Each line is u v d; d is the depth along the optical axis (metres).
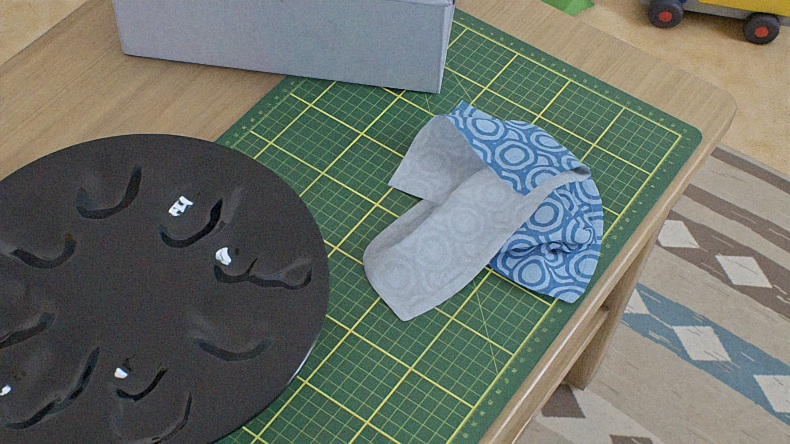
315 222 0.833
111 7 0.997
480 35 0.991
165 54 0.954
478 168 0.897
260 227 0.831
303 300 0.792
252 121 0.921
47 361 0.766
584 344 1.120
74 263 0.807
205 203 0.856
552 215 0.837
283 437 0.756
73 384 0.756
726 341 1.315
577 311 0.828
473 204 0.860
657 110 0.946
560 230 0.831
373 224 0.864
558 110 0.941
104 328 0.775
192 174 0.861
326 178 0.889
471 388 0.783
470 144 0.883
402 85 0.942
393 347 0.800
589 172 0.892
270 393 0.748
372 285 0.829
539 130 0.908
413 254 0.829
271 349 0.769
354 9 0.886
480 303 0.825
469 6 1.016
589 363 1.228
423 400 0.776
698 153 0.923
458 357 0.797
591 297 0.836
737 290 1.359
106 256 0.811
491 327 0.813
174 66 0.958
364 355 0.795
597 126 0.932
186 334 0.774
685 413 1.258
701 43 1.621
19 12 1.603
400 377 0.786
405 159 0.899
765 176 1.460
